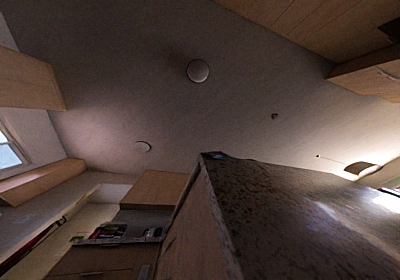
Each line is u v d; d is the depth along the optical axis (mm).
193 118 1735
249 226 138
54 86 1290
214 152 425
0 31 998
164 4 1030
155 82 1398
